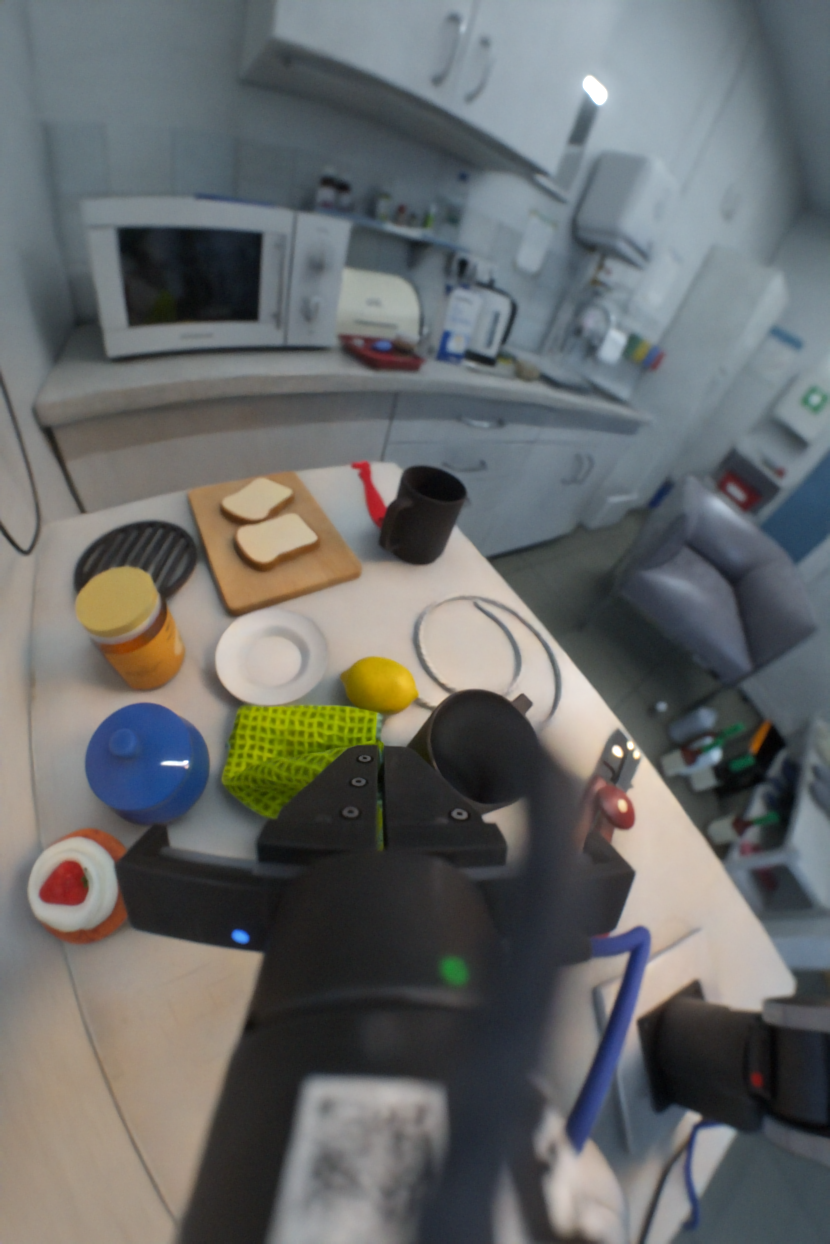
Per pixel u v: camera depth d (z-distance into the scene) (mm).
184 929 76
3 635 243
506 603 482
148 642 282
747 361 1677
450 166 713
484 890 80
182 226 378
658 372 1890
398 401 763
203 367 523
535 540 1762
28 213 310
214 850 237
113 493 568
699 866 303
